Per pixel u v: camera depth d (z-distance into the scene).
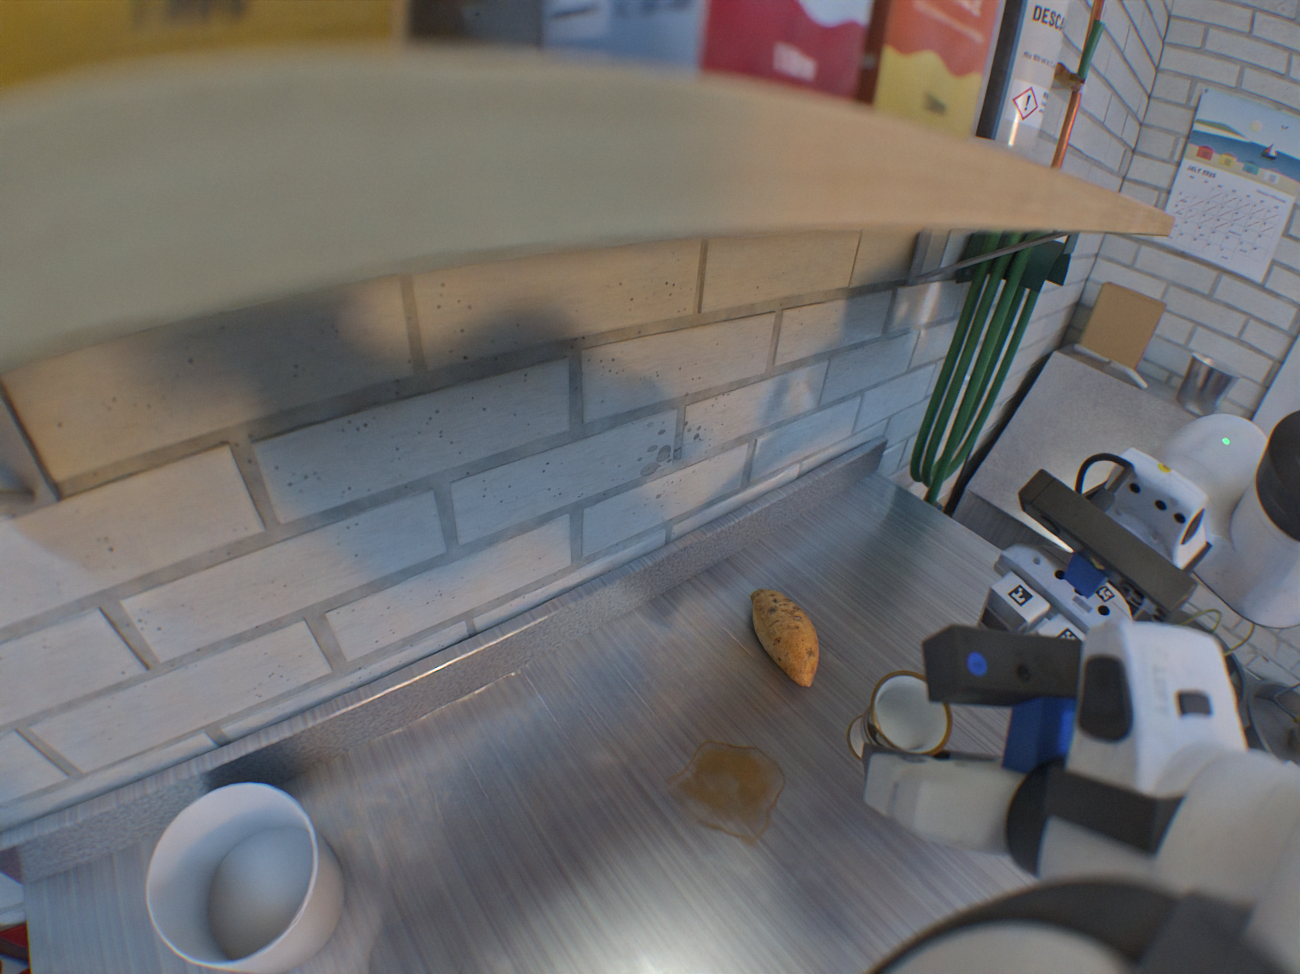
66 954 0.210
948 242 0.651
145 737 0.295
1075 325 1.378
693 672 0.503
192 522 0.262
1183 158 0.996
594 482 0.460
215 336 0.229
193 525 0.263
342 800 0.367
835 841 0.373
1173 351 1.175
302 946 0.255
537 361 0.368
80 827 0.259
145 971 0.227
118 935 0.240
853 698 0.485
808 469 0.709
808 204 0.080
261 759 0.344
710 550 0.598
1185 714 0.138
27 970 0.228
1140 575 0.261
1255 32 0.731
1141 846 0.113
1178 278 1.112
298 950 0.253
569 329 0.366
